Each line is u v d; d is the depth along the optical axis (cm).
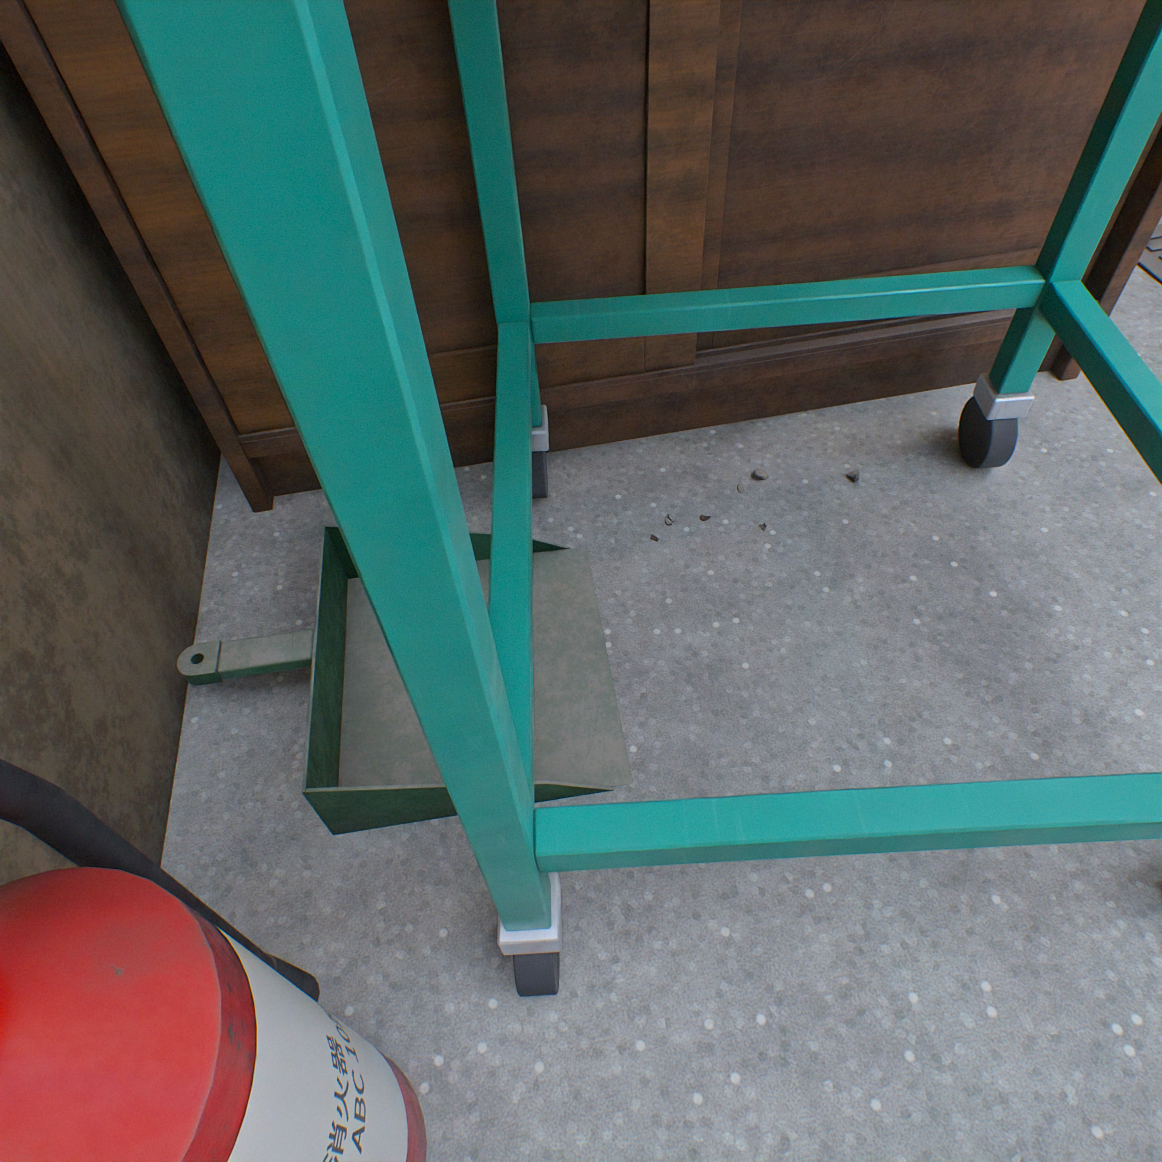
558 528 79.4
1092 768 61.4
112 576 60.4
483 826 35.5
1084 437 83.3
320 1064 32.6
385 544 21.2
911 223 74.5
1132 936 54.1
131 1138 21.9
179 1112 22.8
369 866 59.5
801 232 73.1
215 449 87.0
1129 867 56.8
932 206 73.5
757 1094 49.6
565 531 79.1
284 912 57.8
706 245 71.9
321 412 17.8
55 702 50.8
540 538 78.7
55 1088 21.1
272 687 69.6
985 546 75.2
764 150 66.9
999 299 66.9
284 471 81.9
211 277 64.3
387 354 16.7
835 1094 49.4
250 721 67.7
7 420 51.0
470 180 62.6
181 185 58.9
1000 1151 47.4
